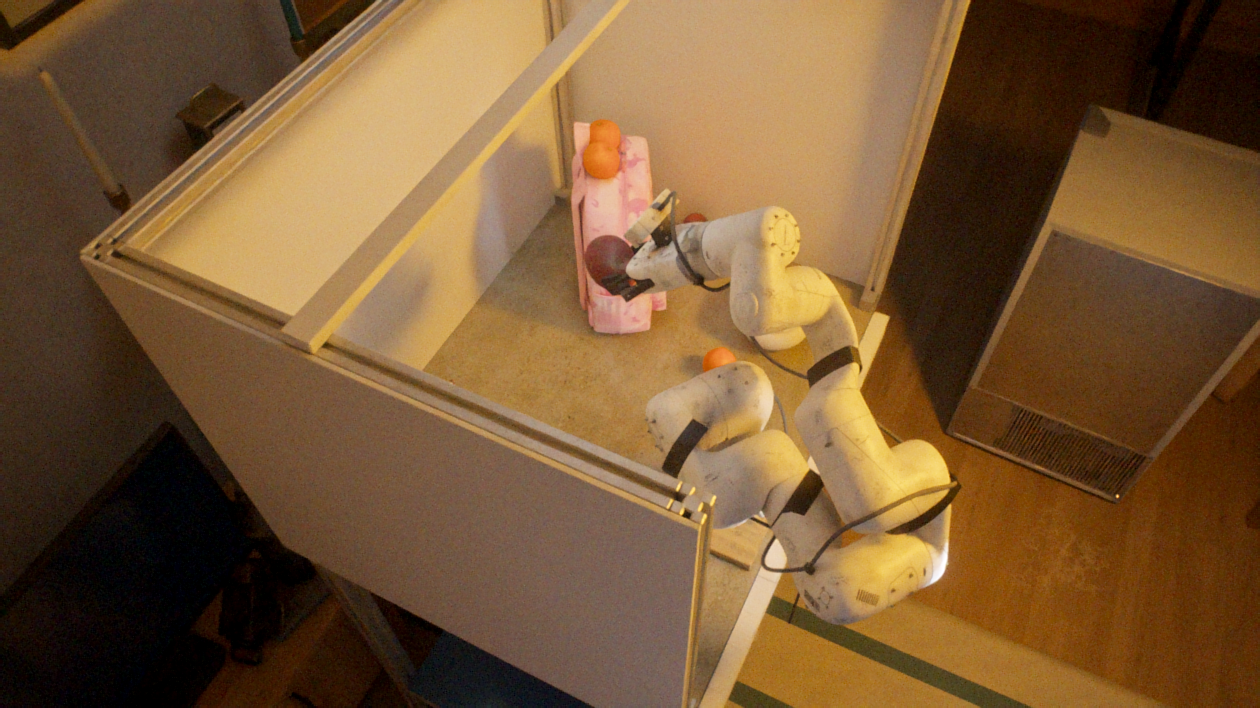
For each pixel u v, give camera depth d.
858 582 1.054
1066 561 2.376
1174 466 2.544
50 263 1.456
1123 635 2.253
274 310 0.873
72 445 1.620
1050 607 2.300
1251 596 2.308
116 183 1.413
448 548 1.057
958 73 3.658
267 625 1.722
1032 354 2.230
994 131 3.436
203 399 1.073
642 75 1.631
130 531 1.488
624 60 1.625
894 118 1.458
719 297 1.748
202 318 0.884
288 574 1.808
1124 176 2.019
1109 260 1.933
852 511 1.026
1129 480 2.371
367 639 1.776
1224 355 1.959
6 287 1.400
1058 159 3.335
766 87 1.528
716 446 1.232
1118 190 1.991
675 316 1.720
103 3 1.385
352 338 1.414
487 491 0.871
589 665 1.143
